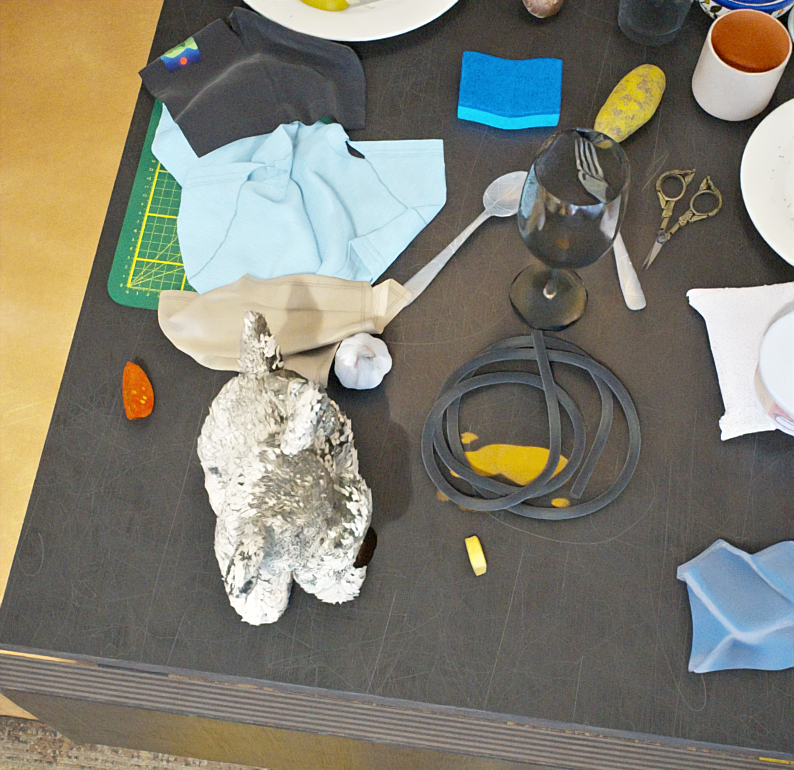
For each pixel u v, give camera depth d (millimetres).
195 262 1198
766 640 1046
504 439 1133
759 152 1235
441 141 1259
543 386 1139
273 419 969
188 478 1115
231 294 1155
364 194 1231
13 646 1058
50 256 1551
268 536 844
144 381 1138
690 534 1099
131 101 1646
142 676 1075
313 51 1283
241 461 884
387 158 1249
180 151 1223
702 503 1110
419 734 1058
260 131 1238
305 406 854
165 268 1197
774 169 1234
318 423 887
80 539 1092
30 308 1520
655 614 1070
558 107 1246
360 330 1139
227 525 874
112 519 1100
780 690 1045
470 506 1096
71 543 1091
